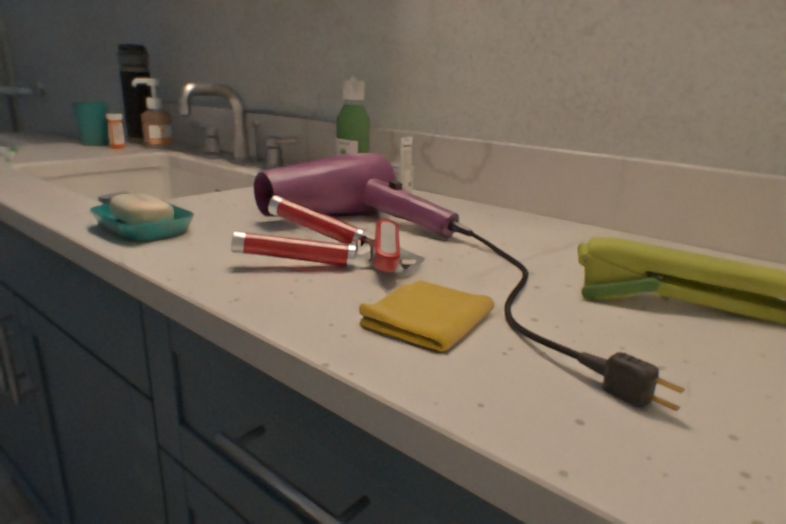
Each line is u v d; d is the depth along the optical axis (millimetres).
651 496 263
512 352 398
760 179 627
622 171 724
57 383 869
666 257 477
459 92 879
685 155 691
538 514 276
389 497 390
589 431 311
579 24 736
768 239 636
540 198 808
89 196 1138
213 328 448
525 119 818
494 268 574
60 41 1802
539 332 431
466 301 454
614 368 340
